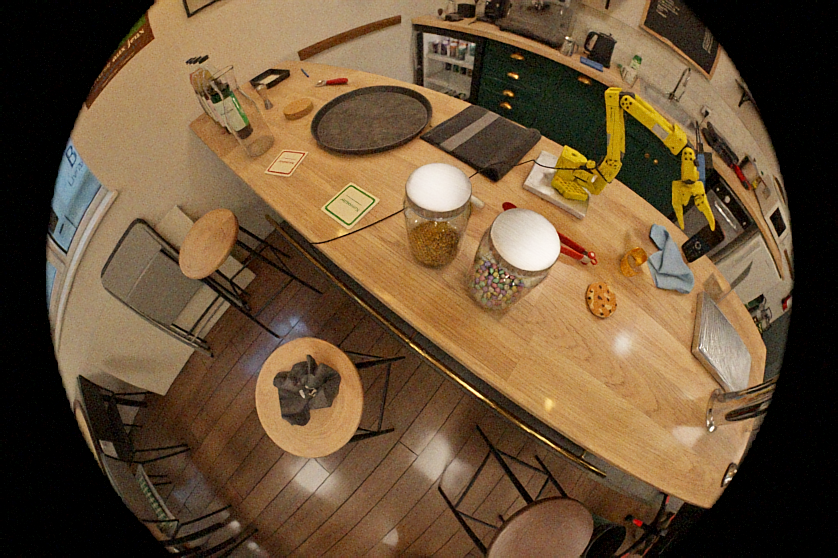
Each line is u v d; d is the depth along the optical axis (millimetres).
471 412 1125
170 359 1089
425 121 599
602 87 1028
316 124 604
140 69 364
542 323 375
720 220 900
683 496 183
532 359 351
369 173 522
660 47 760
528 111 1501
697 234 374
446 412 1129
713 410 247
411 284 408
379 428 878
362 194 493
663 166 1076
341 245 443
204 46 572
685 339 340
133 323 828
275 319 1342
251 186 525
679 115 970
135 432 898
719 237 307
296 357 612
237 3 527
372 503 929
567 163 433
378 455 1040
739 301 355
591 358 345
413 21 1352
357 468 1009
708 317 329
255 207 1391
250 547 704
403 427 1101
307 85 754
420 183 305
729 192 741
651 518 655
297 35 900
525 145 529
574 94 1193
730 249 936
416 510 913
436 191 298
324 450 510
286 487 938
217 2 443
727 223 856
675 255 396
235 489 895
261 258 951
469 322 379
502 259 259
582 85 1111
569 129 1404
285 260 1510
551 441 873
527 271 252
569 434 298
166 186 820
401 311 389
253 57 812
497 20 1135
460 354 359
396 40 1410
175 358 1121
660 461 246
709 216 257
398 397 1165
